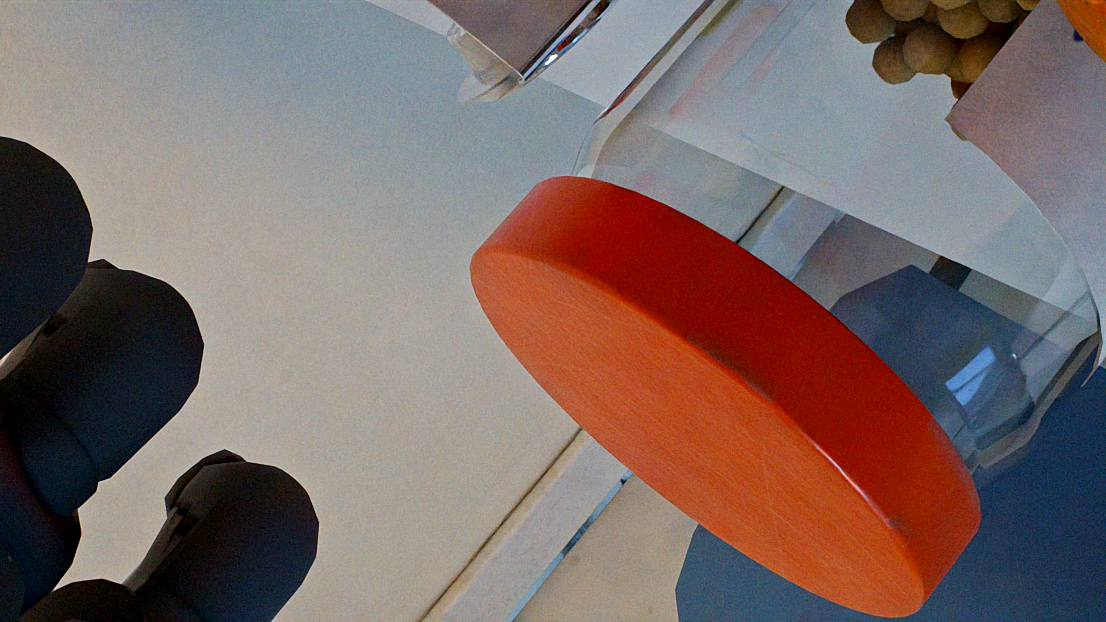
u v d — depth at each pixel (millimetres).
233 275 730
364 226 782
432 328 860
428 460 913
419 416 888
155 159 666
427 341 862
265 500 146
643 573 1044
